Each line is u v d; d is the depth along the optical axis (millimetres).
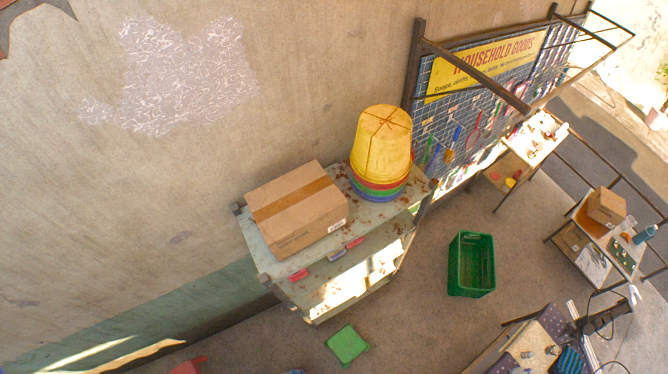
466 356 1851
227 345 1919
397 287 2296
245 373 1777
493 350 1678
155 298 1154
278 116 878
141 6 440
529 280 2237
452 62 835
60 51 379
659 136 3466
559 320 1348
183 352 1830
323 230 937
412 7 854
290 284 1173
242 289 1613
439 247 2537
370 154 902
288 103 865
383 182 966
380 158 896
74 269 728
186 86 629
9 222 469
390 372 1813
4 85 323
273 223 837
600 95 4215
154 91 583
